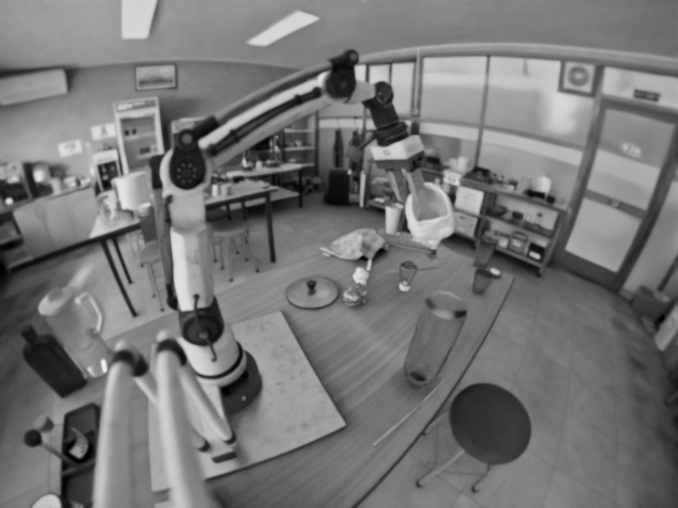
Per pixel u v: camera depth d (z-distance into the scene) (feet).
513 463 2.684
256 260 8.332
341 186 13.472
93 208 8.749
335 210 13.258
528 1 3.758
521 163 16.149
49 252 7.644
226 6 5.582
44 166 6.720
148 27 5.556
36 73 5.064
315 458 1.236
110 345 1.790
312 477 1.128
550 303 6.323
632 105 4.408
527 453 2.767
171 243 1.063
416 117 11.310
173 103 10.726
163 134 11.115
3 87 4.320
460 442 2.039
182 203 1.037
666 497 1.329
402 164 1.381
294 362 1.866
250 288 2.767
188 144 0.780
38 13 2.696
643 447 2.106
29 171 6.465
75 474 0.789
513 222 8.201
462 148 19.519
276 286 2.823
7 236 6.058
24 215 6.338
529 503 2.078
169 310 5.822
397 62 10.835
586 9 3.060
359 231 3.313
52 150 7.230
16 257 6.933
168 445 0.316
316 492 1.050
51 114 6.562
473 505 2.265
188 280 1.085
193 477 0.274
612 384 3.452
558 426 3.031
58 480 0.729
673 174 4.028
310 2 5.893
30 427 2.280
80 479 0.783
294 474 1.138
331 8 6.335
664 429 2.186
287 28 7.880
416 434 1.364
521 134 8.004
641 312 5.299
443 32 7.267
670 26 2.051
